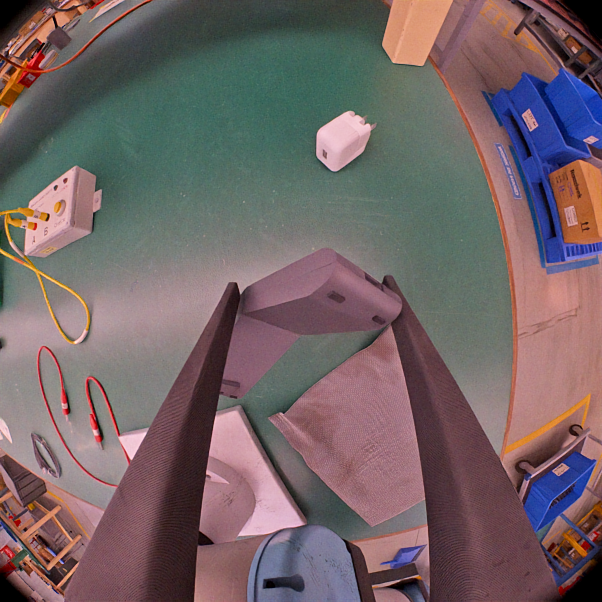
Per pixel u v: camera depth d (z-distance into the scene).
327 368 0.223
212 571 0.061
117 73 0.235
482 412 0.212
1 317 0.268
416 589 0.113
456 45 0.570
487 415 0.211
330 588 0.056
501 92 0.741
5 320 0.266
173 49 0.227
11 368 0.269
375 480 0.221
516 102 0.699
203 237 0.228
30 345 0.258
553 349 0.878
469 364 0.212
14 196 0.260
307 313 0.078
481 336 0.211
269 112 0.220
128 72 0.233
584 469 0.499
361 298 0.065
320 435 0.215
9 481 0.791
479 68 0.847
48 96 0.254
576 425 0.816
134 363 0.238
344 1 0.204
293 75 0.217
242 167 0.224
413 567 0.922
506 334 0.208
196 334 0.231
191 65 0.225
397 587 0.133
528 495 0.707
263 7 0.214
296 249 0.222
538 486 0.657
